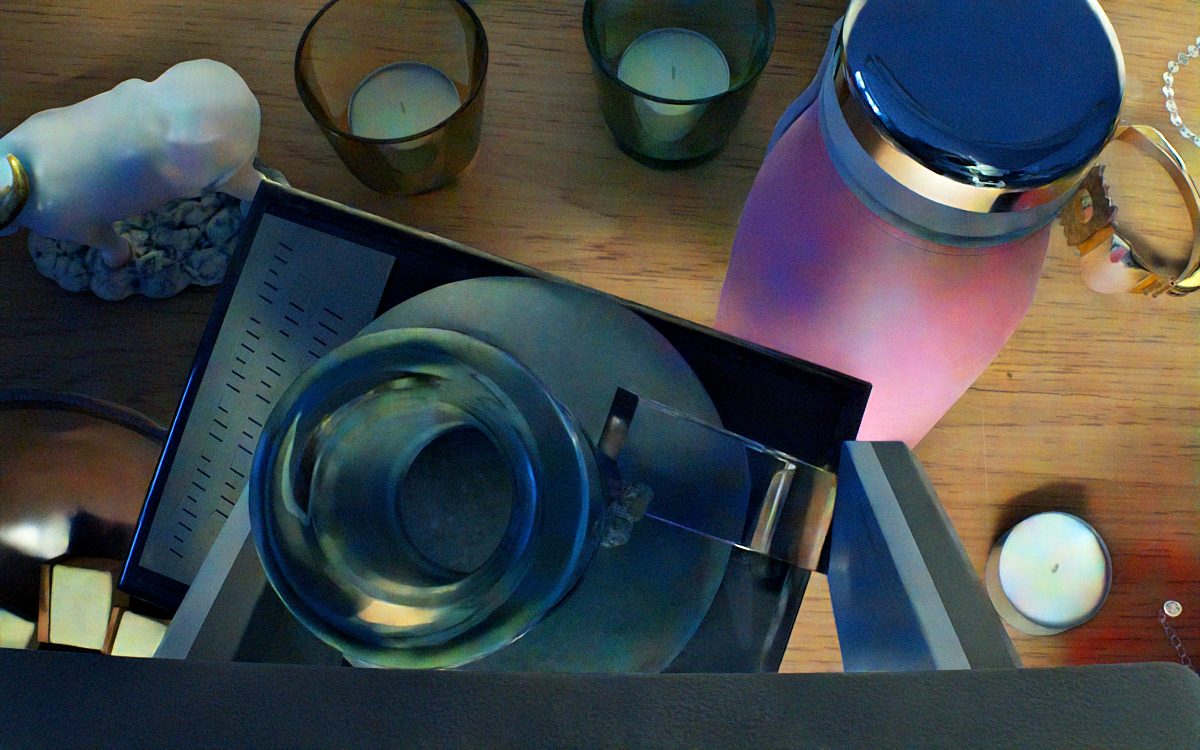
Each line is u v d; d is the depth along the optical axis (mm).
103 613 368
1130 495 418
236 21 472
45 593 367
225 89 377
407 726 84
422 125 431
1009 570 395
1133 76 472
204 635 109
